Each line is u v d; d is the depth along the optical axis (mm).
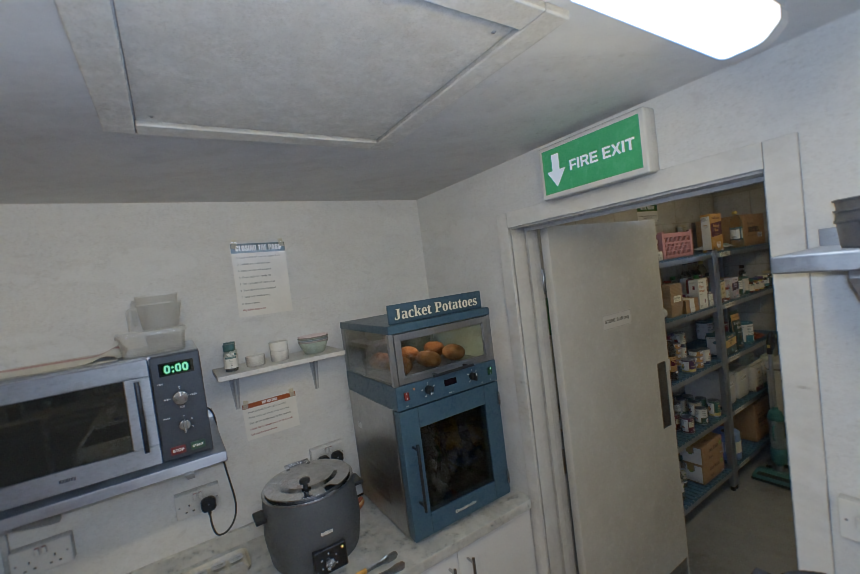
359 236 1937
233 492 1587
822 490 881
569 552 1700
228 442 1610
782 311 899
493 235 1666
